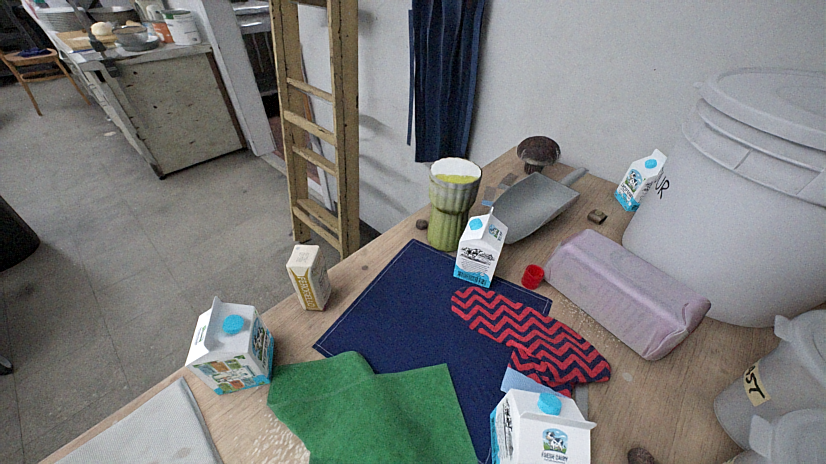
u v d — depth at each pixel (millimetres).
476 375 388
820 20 449
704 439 342
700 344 425
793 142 310
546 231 591
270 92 2942
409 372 387
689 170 414
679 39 556
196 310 1452
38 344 1317
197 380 379
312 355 404
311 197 2117
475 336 427
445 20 768
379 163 1395
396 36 983
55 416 1120
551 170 755
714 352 417
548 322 441
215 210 1998
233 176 2294
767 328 445
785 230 345
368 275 504
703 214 403
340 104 1035
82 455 319
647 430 347
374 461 301
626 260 425
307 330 431
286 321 440
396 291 480
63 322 1395
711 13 516
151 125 2045
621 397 373
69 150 2537
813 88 396
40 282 1556
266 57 3372
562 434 259
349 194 1255
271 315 447
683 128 441
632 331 402
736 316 437
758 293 400
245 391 370
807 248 343
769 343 428
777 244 356
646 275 406
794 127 303
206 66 2108
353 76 1024
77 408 1140
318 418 341
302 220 1563
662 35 568
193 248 1747
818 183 306
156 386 373
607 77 657
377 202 1579
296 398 349
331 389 371
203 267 1645
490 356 406
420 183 1264
